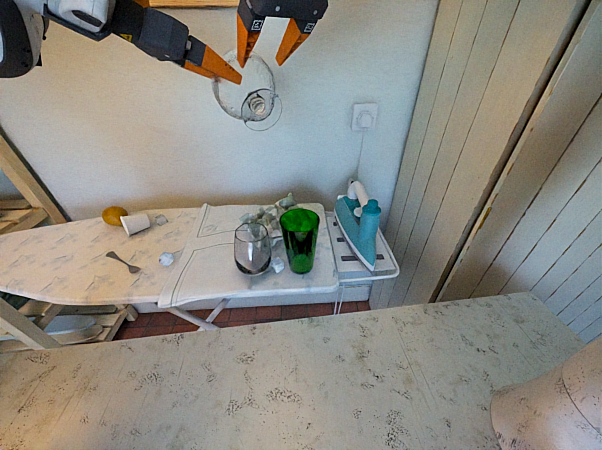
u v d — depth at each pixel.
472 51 0.569
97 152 0.904
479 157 0.561
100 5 0.253
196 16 0.690
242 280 0.572
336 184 1.045
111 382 0.399
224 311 1.497
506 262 0.659
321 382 0.396
